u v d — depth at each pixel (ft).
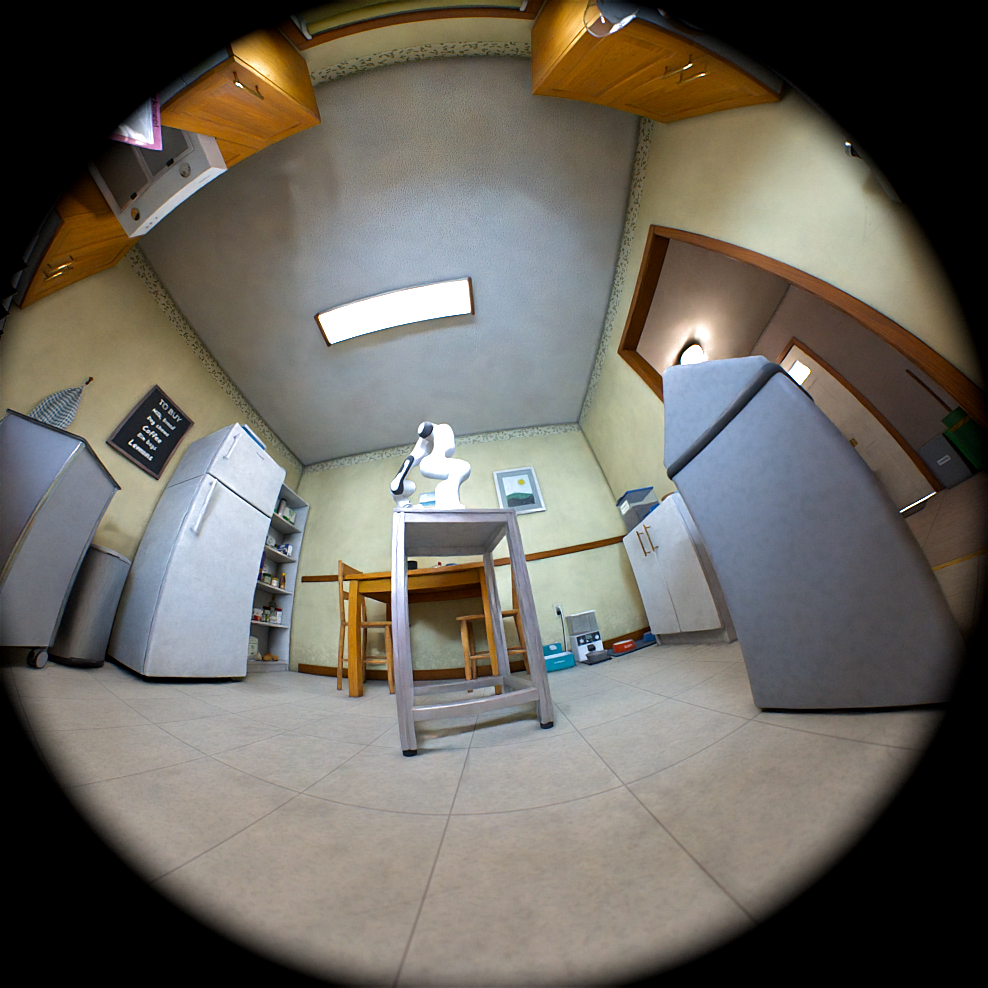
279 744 1.248
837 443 0.558
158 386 2.940
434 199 3.073
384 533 7.465
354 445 8.947
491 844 0.513
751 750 0.527
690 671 1.986
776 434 0.897
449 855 0.455
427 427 4.414
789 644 0.715
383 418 8.109
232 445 3.764
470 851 0.477
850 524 0.502
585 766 1.026
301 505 8.044
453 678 5.174
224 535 3.503
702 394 1.394
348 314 4.753
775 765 0.359
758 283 3.865
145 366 2.548
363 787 0.926
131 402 2.364
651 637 4.548
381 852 0.437
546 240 3.977
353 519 7.806
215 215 1.908
